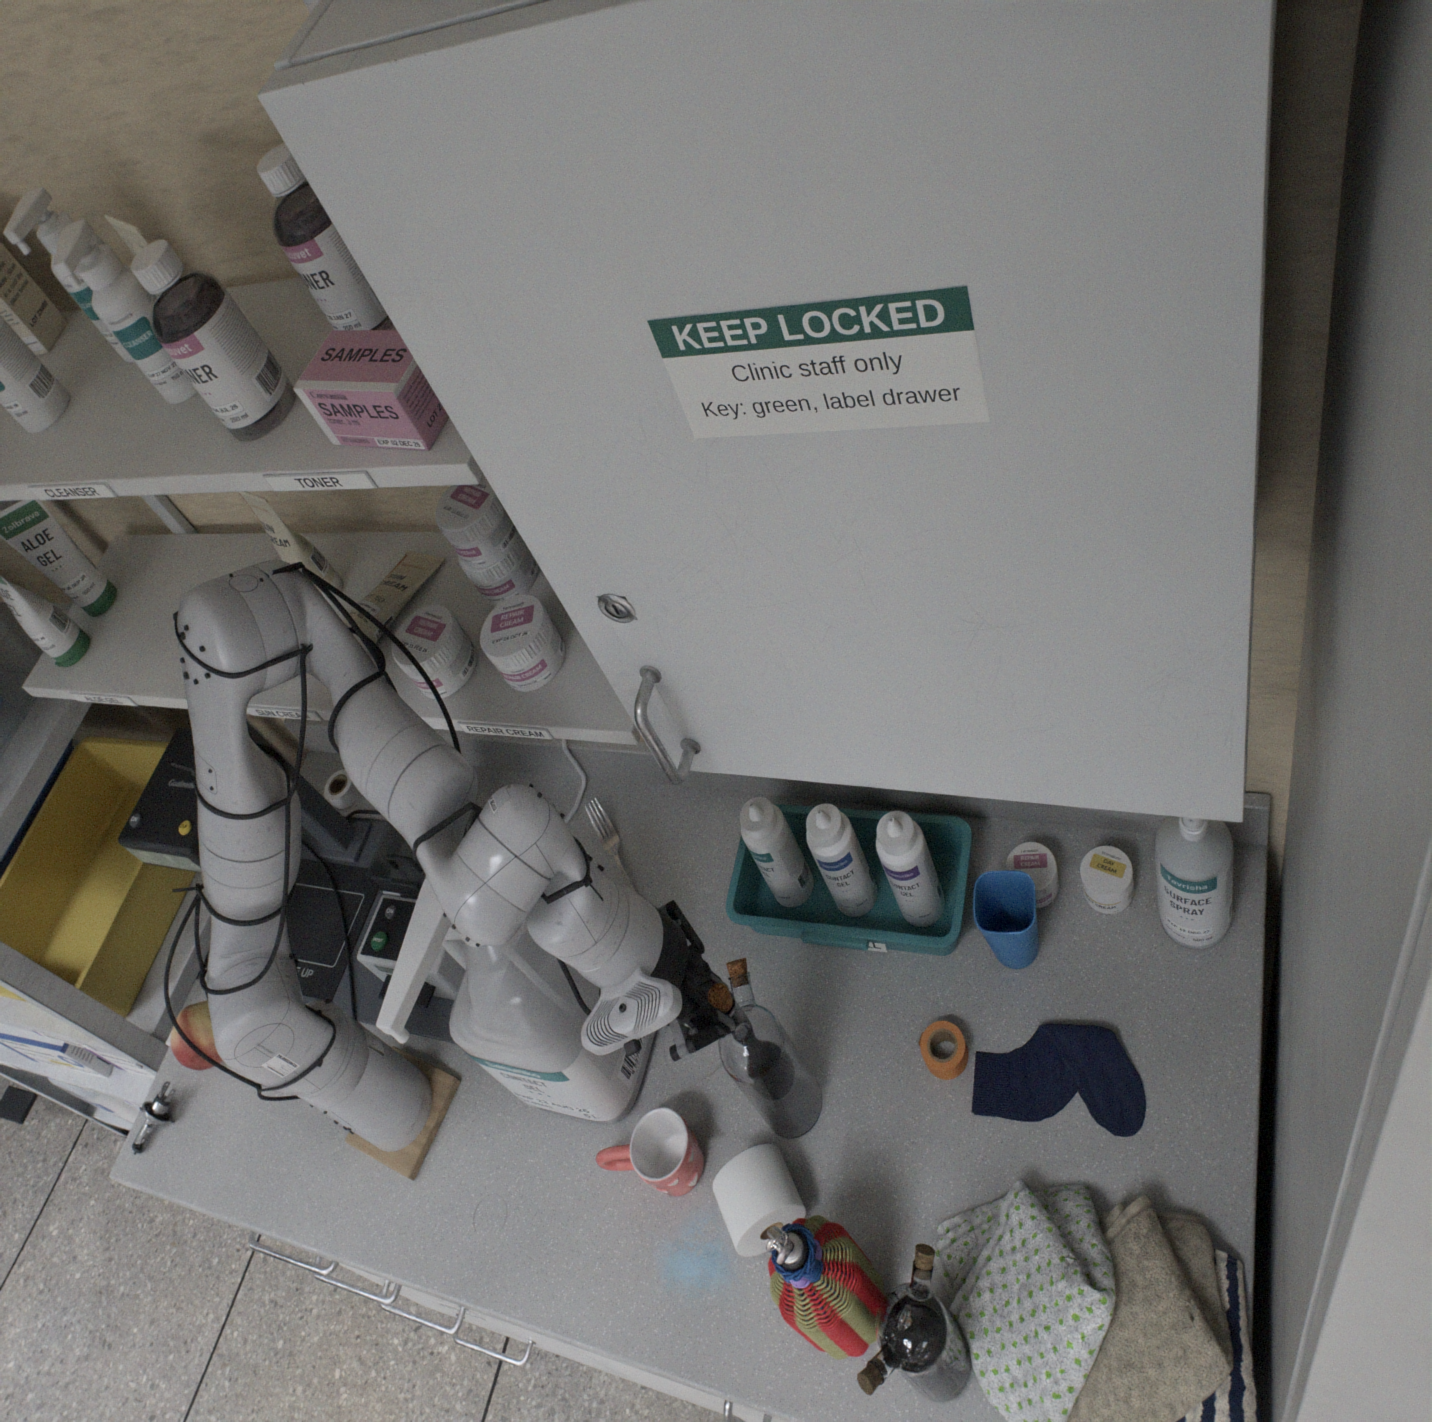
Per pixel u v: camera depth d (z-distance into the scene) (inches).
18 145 40.41
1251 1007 45.70
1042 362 21.45
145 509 57.19
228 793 39.68
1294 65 26.14
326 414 32.72
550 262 23.18
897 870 48.42
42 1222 105.49
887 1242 45.81
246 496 46.31
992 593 26.78
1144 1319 39.19
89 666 53.41
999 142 18.47
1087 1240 41.29
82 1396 94.94
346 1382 87.73
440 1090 55.77
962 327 21.36
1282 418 33.38
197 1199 58.04
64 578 53.56
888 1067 49.41
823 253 21.06
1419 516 11.94
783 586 28.93
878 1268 45.43
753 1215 45.00
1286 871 44.77
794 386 23.69
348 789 68.24
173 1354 93.98
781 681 32.29
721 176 20.48
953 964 50.79
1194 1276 40.07
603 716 40.79
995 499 24.46
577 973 47.25
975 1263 43.02
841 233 20.63
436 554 48.89
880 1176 47.21
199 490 36.21
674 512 27.99
